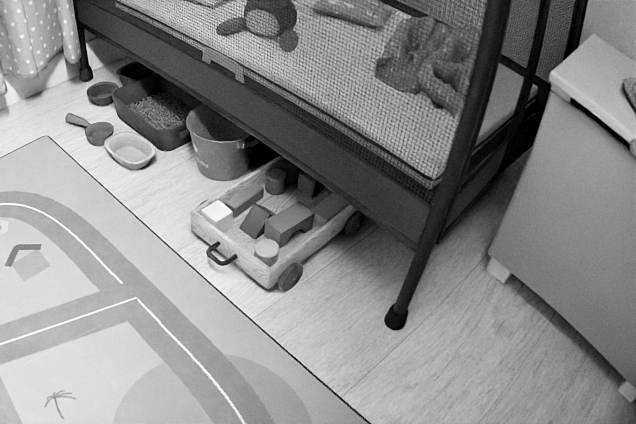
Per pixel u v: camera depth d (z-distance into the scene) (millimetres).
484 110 569
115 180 1107
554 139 663
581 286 714
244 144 1003
